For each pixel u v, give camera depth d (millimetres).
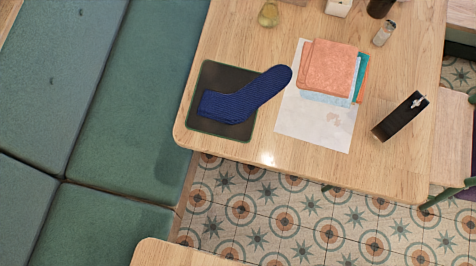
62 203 1285
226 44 1166
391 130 991
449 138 1427
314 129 1104
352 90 1113
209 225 1751
